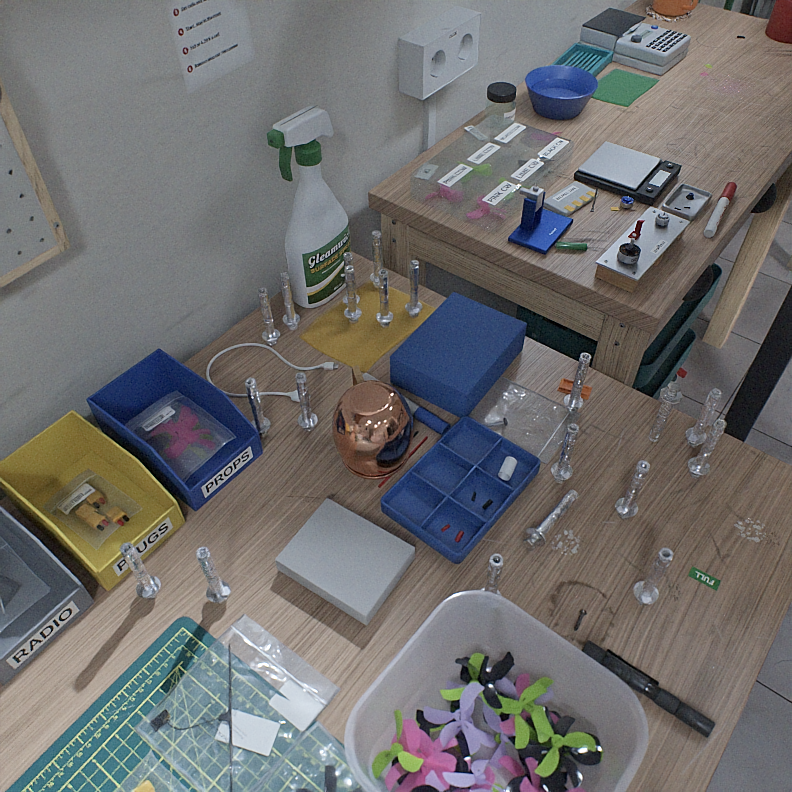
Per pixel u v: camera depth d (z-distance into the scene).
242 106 0.875
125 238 0.827
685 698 0.674
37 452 0.804
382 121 1.109
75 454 0.851
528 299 1.084
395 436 0.791
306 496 0.827
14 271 0.708
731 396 1.898
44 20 0.647
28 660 0.702
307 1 0.881
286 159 0.869
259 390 0.936
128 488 0.833
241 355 0.978
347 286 0.967
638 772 0.633
